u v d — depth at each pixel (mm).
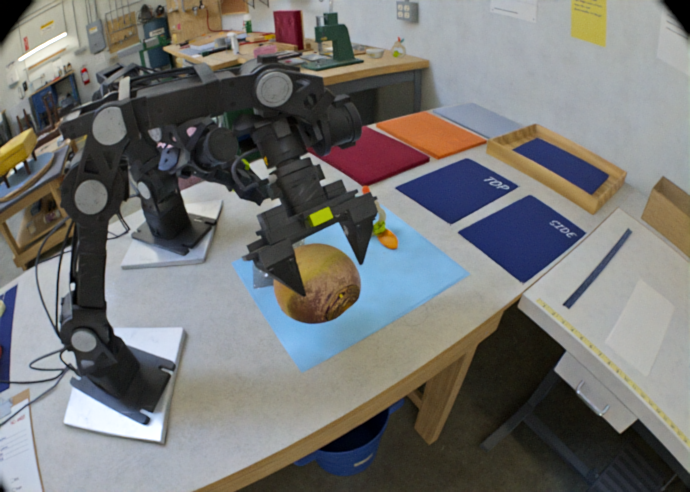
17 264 1920
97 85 5884
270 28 2711
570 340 599
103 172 331
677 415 421
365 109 2003
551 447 1087
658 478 775
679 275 668
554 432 1151
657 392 469
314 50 1784
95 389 518
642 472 826
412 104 1808
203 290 722
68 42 4815
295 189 455
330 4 1284
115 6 4961
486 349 1465
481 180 972
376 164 1017
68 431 473
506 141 1118
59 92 5357
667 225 756
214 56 2126
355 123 468
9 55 3926
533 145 1101
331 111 461
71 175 315
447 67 1484
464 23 1266
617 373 518
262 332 643
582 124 1061
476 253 763
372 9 1663
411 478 1103
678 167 776
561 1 849
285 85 380
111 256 819
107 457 450
